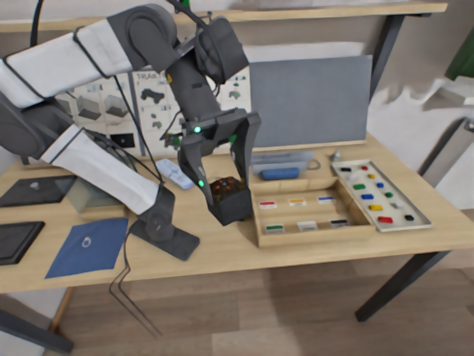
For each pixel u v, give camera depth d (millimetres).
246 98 815
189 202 672
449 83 957
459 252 1313
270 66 794
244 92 810
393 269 1248
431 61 888
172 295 1179
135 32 251
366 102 846
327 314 1087
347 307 1108
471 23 809
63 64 279
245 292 1179
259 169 731
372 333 1022
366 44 827
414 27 802
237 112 285
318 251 533
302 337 1019
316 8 618
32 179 757
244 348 994
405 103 1004
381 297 880
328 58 799
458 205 1356
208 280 1234
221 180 358
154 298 1171
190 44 275
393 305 1108
